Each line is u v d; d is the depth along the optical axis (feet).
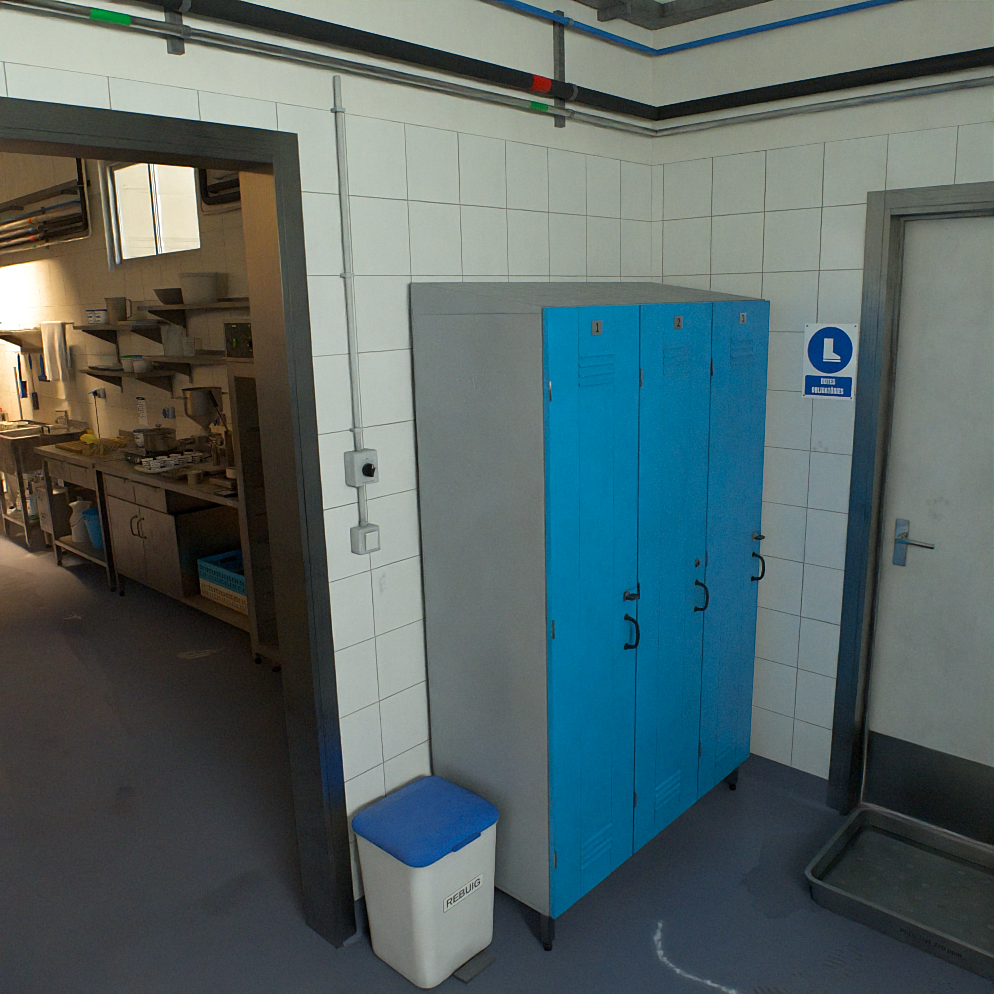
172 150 5.979
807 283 9.235
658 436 8.020
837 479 9.406
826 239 9.008
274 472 7.345
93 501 22.170
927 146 8.171
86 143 5.548
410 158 7.561
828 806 10.168
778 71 9.012
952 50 7.861
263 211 6.772
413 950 7.527
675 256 10.266
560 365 6.820
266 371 7.149
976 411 8.633
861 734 10.014
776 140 9.171
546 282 8.873
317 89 6.776
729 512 9.276
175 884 9.145
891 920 8.000
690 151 9.878
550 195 8.988
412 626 8.355
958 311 8.577
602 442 7.379
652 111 9.709
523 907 8.698
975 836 9.379
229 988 7.696
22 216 23.553
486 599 7.676
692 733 9.342
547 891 7.832
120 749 12.033
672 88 9.881
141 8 5.684
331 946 8.209
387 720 8.276
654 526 8.180
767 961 7.856
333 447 7.377
